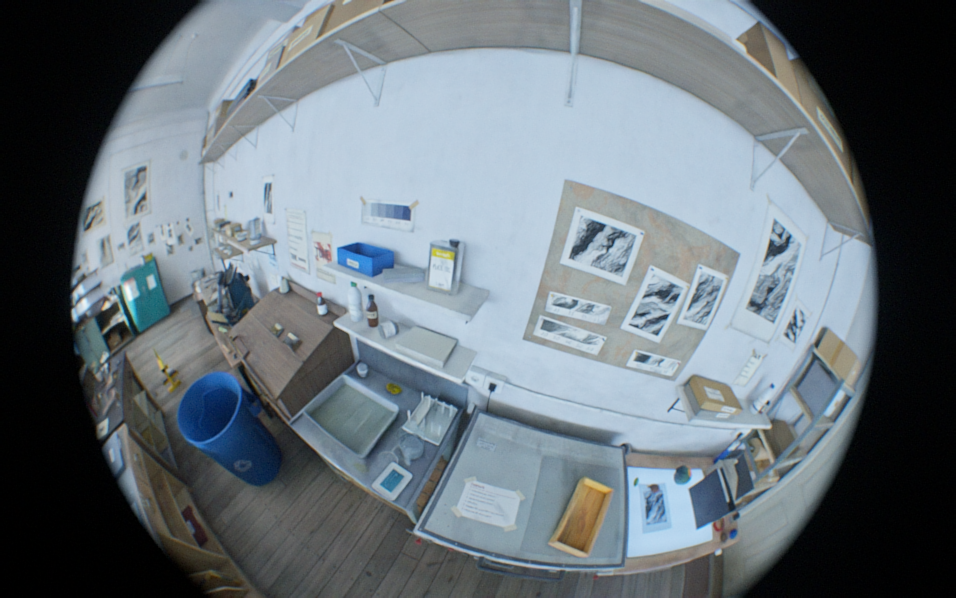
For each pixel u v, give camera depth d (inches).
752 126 7.99
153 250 45.34
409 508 23.38
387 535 35.26
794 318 12.77
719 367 23.65
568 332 31.13
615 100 17.53
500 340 36.33
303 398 37.18
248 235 51.66
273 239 49.66
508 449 31.74
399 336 38.85
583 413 36.74
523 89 20.75
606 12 6.94
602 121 19.47
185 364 48.06
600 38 11.30
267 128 36.23
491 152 25.72
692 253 20.67
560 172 24.06
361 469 27.68
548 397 37.01
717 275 19.75
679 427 30.44
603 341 29.76
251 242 43.38
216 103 42.52
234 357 41.06
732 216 16.36
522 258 30.06
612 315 27.98
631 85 15.62
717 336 22.59
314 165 35.46
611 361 30.48
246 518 19.53
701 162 16.02
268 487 32.92
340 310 46.33
